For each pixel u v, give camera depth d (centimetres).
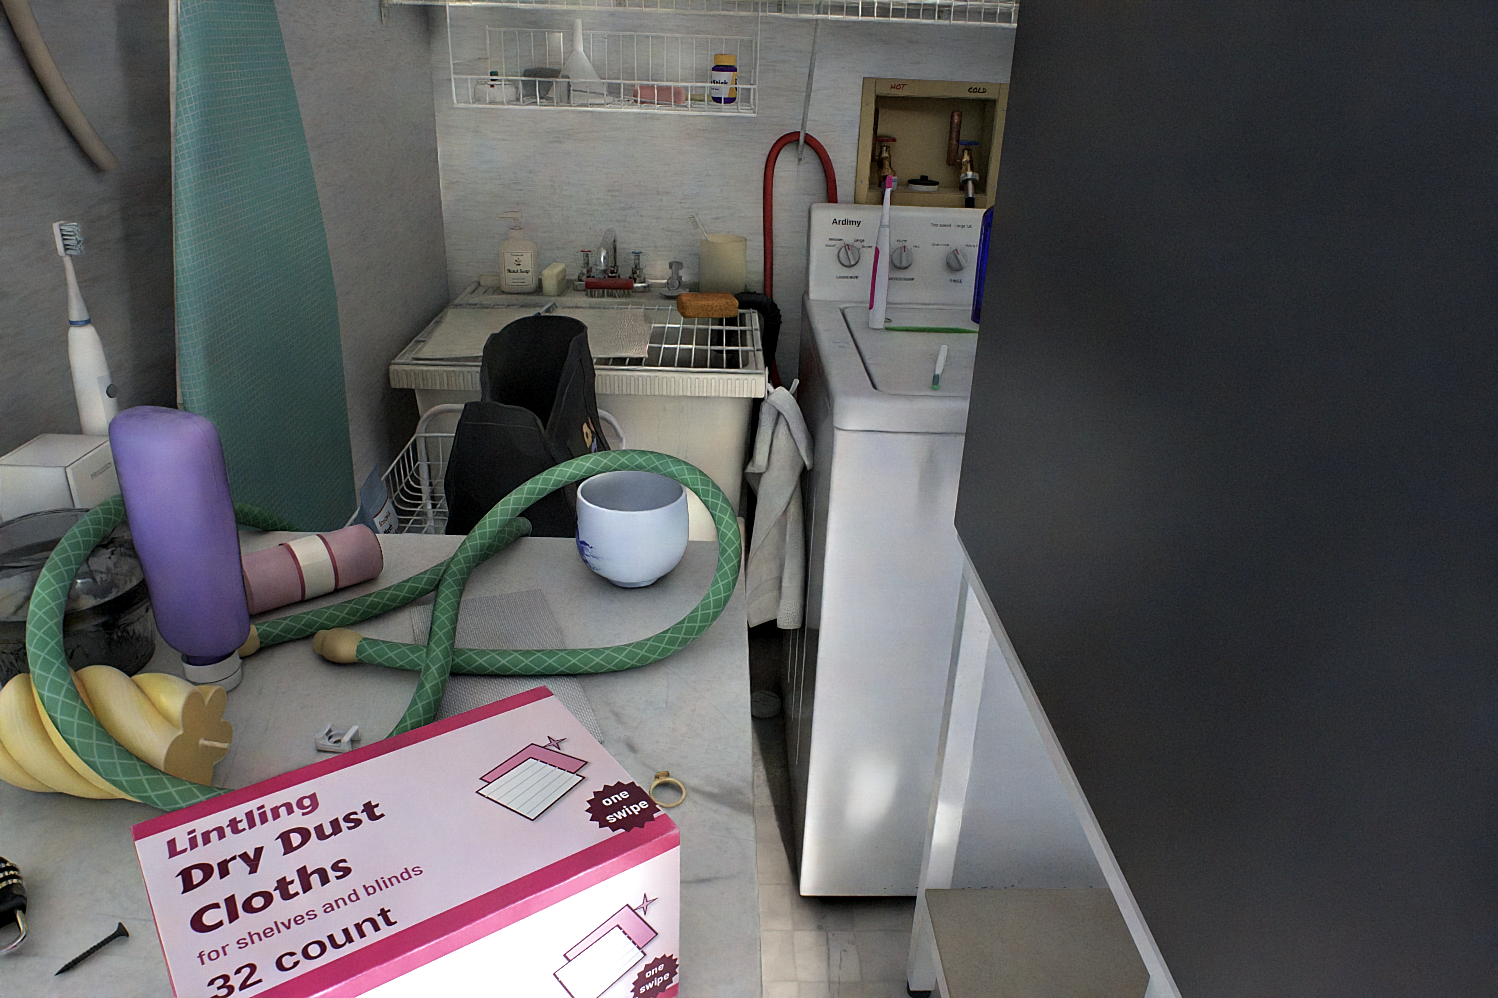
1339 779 50.2
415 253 192.0
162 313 104.0
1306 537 53.5
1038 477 97.3
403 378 159.0
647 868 42.3
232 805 42.8
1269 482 57.2
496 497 114.3
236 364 101.9
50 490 72.9
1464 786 41.7
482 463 112.5
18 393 82.3
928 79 202.0
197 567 60.9
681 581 82.3
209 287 95.5
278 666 69.4
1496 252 40.6
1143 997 132.7
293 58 134.2
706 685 69.3
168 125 103.9
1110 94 81.1
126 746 53.1
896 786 165.1
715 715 66.3
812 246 188.8
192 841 40.8
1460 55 42.6
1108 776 79.0
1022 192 103.9
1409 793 45.1
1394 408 46.7
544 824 42.6
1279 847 55.3
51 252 85.9
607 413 149.4
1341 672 50.2
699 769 61.4
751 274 217.0
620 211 211.0
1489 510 40.8
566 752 46.9
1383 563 47.3
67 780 54.0
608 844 41.7
